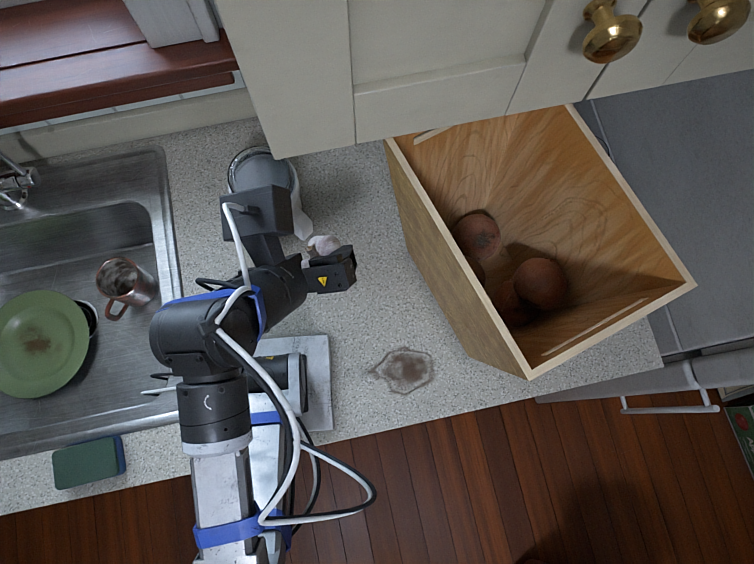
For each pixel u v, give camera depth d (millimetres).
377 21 299
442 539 1614
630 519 1629
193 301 439
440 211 800
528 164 695
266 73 309
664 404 1714
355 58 325
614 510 1635
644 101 816
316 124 372
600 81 398
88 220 937
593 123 979
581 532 1620
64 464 773
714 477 1659
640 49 368
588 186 604
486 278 858
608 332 519
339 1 268
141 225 994
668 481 1656
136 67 730
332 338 849
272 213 496
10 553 1601
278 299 492
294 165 923
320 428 799
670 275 547
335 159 926
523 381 833
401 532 1619
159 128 916
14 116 805
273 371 670
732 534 1618
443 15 305
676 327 857
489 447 1681
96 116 868
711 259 742
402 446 1681
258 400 649
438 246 597
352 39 308
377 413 821
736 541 1613
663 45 369
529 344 640
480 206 858
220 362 416
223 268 877
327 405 808
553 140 624
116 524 1623
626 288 625
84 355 992
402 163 562
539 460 1671
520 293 733
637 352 845
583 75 385
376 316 858
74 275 1050
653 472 1663
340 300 865
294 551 1606
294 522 454
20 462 802
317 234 892
